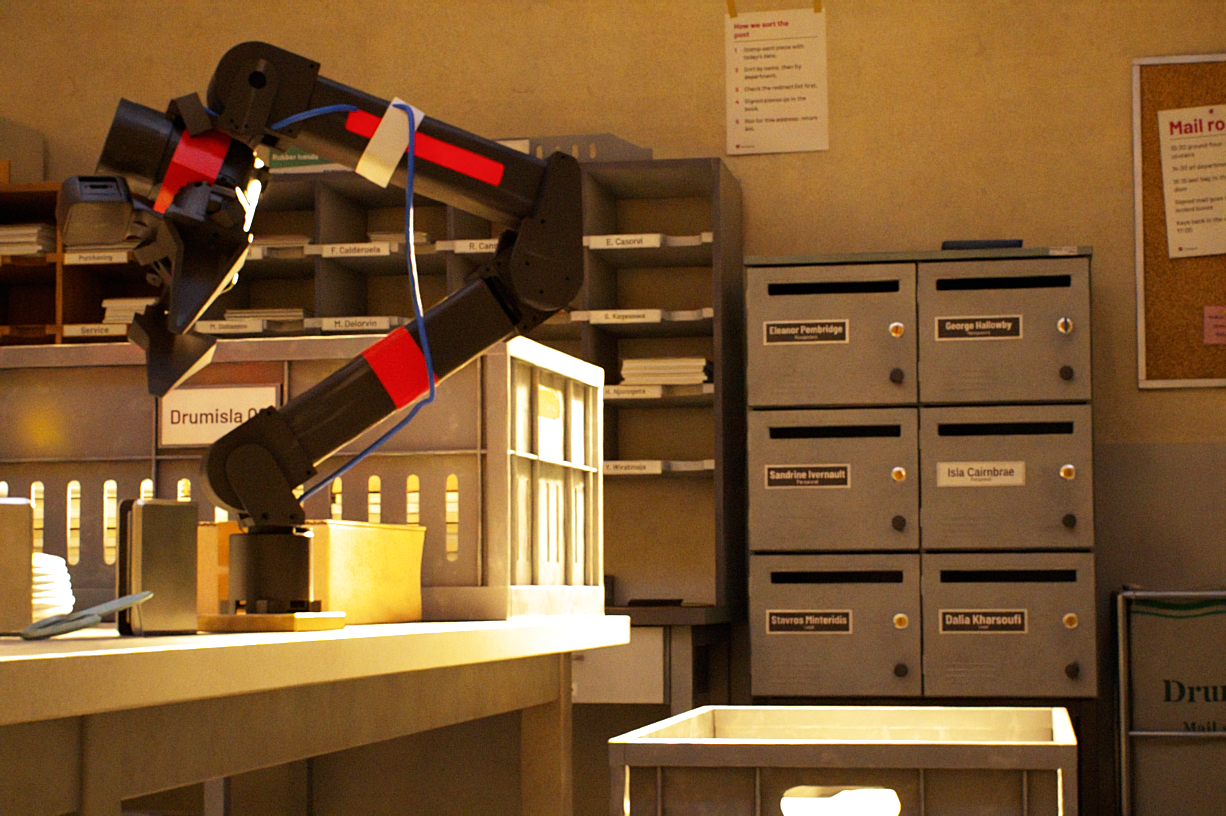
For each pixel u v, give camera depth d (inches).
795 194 188.29
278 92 66.39
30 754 47.33
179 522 61.23
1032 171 185.07
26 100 200.64
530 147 180.25
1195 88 182.74
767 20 189.64
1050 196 184.68
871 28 188.13
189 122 65.66
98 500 92.14
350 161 67.95
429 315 67.37
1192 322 181.53
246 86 65.88
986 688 167.12
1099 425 182.78
